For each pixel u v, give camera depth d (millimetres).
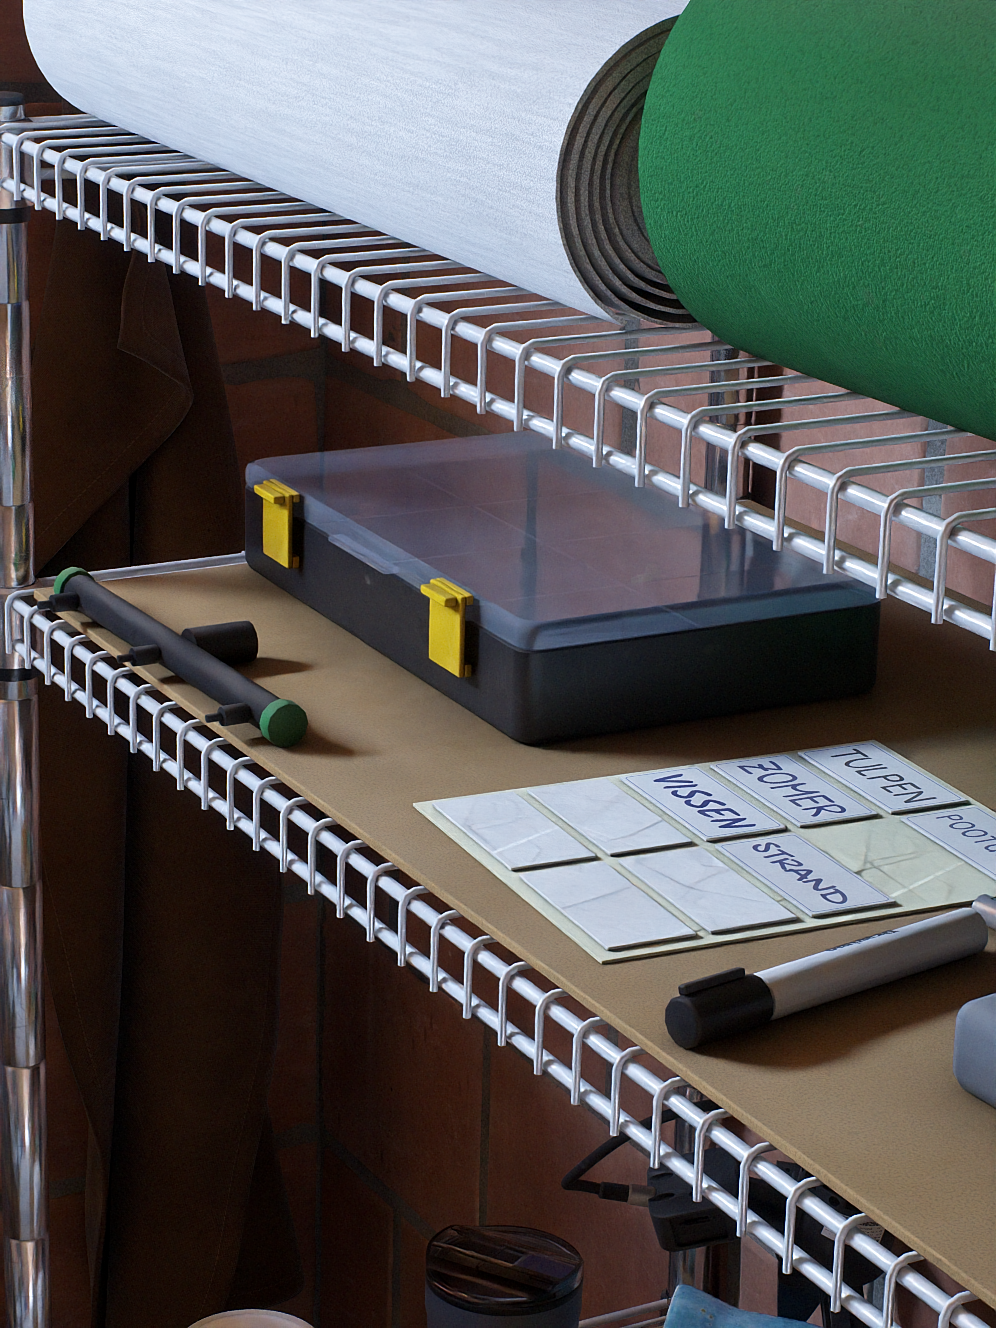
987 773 1335
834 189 944
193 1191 2212
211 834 2142
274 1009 2200
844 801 1290
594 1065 2037
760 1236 1015
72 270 2049
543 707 1346
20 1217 1676
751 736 1372
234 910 2161
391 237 1247
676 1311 1719
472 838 1243
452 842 1245
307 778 1309
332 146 1211
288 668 1445
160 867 2151
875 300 940
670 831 1253
